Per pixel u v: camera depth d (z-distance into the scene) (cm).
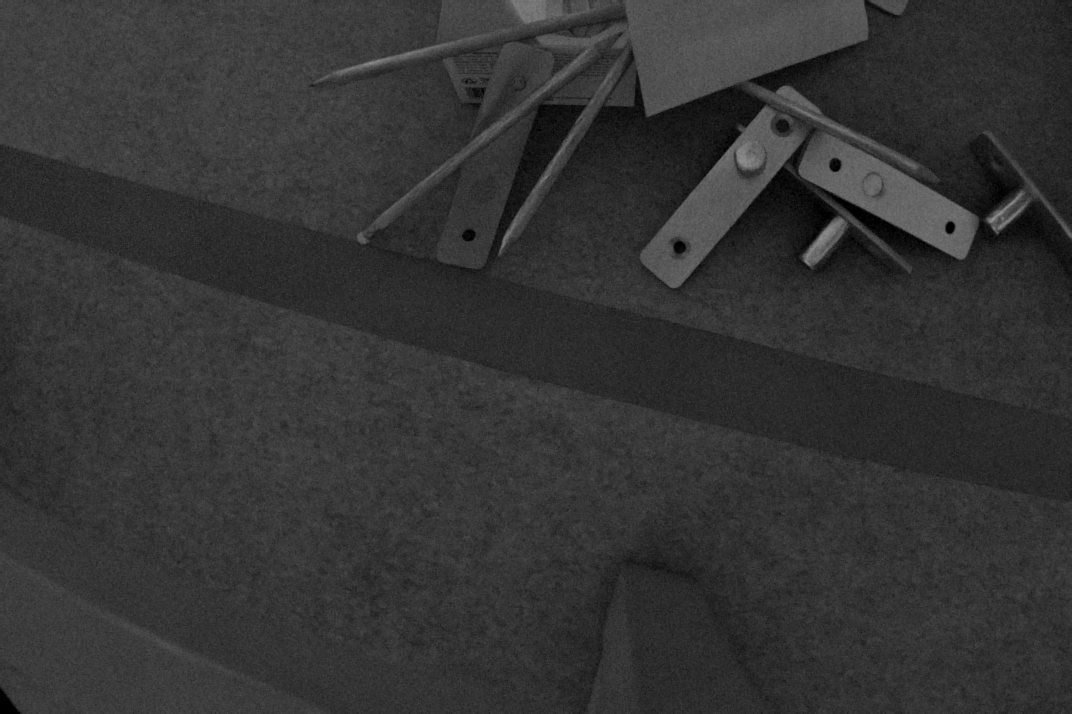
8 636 13.0
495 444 37.4
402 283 39.2
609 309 38.9
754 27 37.1
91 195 40.5
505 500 36.8
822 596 35.6
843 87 41.8
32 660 12.9
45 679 12.8
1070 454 36.9
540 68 35.3
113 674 12.9
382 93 41.8
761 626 35.3
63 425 37.4
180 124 41.6
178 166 40.9
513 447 37.4
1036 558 35.7
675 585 32.7
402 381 38.1
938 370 38.1
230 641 14.5
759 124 37.7
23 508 16.8
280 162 40.9
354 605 35.5
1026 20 43.0
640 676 18.9
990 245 39.7
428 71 42.1
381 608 35.5
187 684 13.0
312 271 39.4
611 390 37.9
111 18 43.4
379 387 38.1
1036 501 36.4
